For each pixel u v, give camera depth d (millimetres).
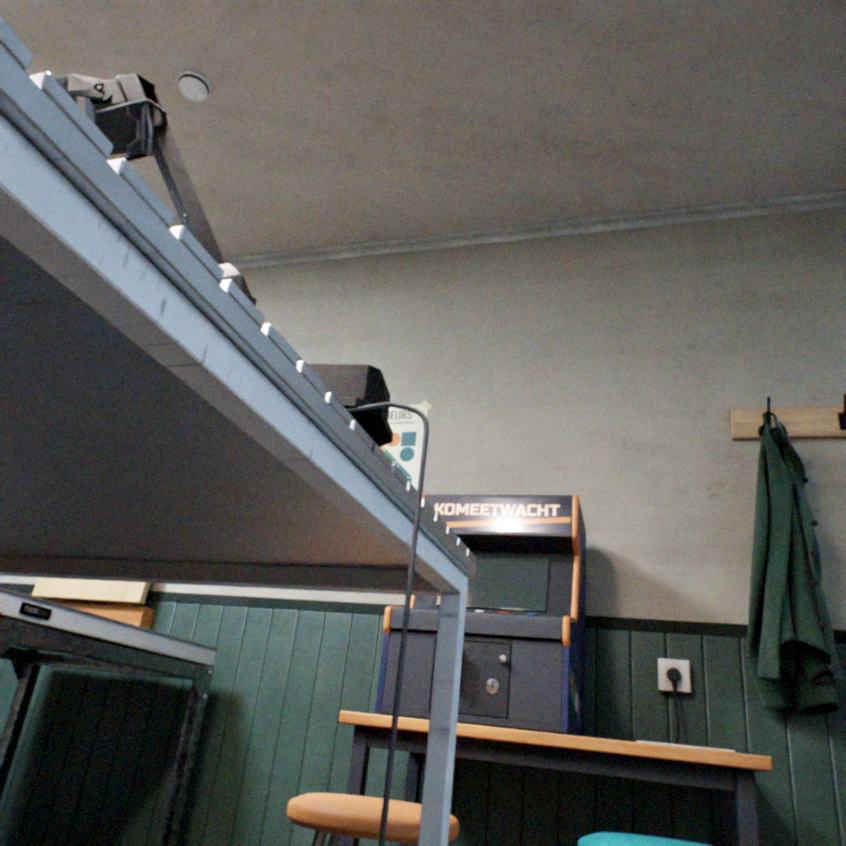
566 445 2410
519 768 2041
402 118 2398
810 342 2316
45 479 894
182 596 2595
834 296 2357
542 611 1887
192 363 487
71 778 2423
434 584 1051
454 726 1027
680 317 2487
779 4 1913
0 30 331
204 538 1088
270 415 569
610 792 1951
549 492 2358
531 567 1983
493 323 2701
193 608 2562
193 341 477
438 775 989
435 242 2942
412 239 2953
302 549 1083
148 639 2024
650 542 2197
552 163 2506
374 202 2786
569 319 2612
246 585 1225
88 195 390
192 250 463
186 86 2325
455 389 2628
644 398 2400
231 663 2431
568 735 1525
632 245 2668
